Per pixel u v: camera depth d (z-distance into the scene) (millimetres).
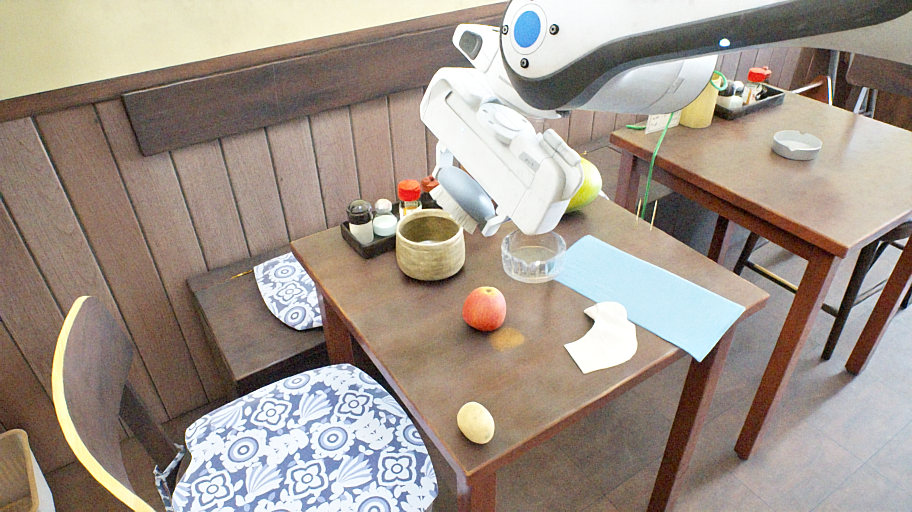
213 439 1039
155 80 1236
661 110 477
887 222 1150
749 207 1234
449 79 612
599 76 382
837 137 1448
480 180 618
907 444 1562
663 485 1303
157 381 1595
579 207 1156
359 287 1025
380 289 1019
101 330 884
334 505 935
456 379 853
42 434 1486
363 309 979
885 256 2216
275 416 1077
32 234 1255
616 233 1139
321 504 937
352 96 1482
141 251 1401
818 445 1567
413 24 1493
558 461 1547
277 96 1379
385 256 1095
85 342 835
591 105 429
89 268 1354
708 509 1431
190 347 1600
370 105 1545
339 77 1439
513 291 1007
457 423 792
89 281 1368
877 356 1815
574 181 553
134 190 1326
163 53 1226
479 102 599
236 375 1232
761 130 1488
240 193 1467
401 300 995
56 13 1097
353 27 1420
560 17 380
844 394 1701
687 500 1451
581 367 863
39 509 1273
